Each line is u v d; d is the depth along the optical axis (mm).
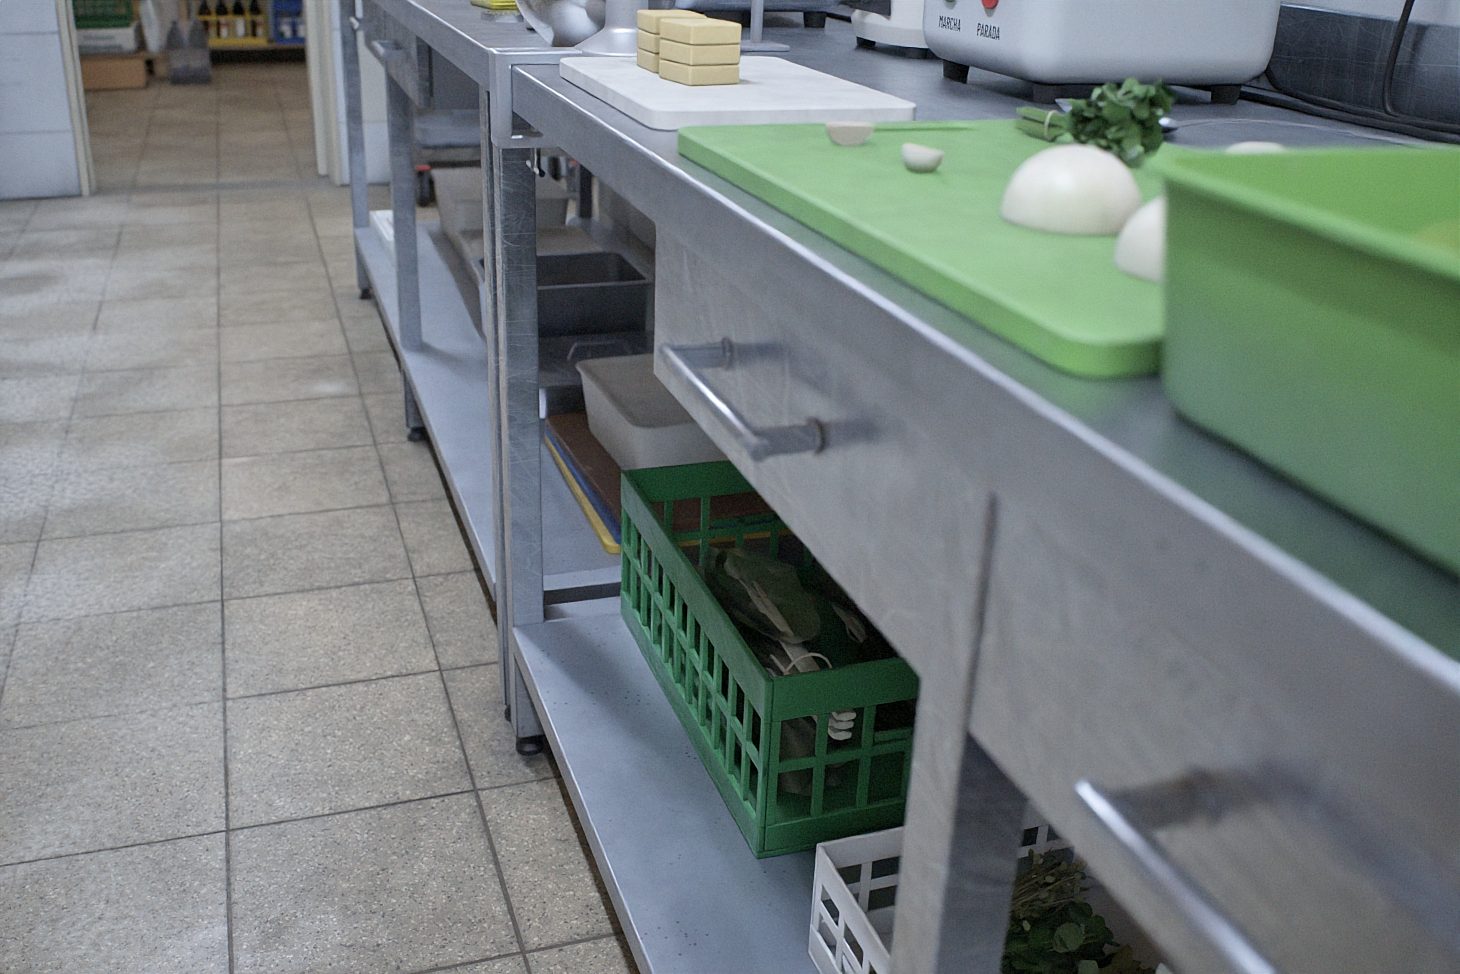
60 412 2853
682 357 801
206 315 3513
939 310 542
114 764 1732
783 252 647
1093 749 487
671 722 1515
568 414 2255
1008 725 544
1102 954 1177
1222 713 416
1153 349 473
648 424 1926
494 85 1236
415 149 4673
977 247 579
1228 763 415
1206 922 371
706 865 1294
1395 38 1104
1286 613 344
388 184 5090
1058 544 496
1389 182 459
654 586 1566
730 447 838
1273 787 397
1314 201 451
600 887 1557
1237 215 383
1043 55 1082
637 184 874
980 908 624
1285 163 443
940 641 587
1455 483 327
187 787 1695
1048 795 519
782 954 1188
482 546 1898
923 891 628
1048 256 569
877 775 1423
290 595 2161
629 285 2617
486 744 1809
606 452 2110
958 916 621
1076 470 429
